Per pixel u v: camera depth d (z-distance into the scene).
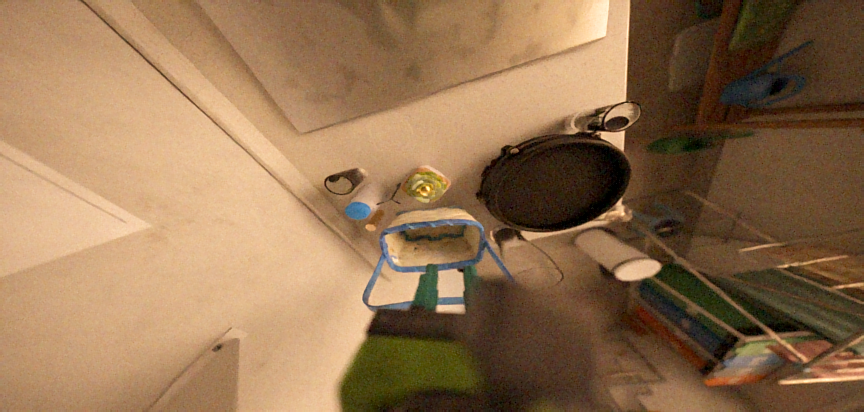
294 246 0.306
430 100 0.300
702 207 1.311
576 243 1.601
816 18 0.690
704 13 0.838
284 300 0.258
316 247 0.344
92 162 0.169
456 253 0.400
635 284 1.976
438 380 0.076
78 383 0.125
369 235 0.467
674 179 1.294
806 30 0.716
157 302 0.166
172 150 0.222
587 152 0.294
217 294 0.202
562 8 0.233
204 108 0.267
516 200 0.345
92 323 0.137
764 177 0.984
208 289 0.198
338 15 0.238
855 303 0.768
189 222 0.208
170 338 0.164
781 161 0.910
